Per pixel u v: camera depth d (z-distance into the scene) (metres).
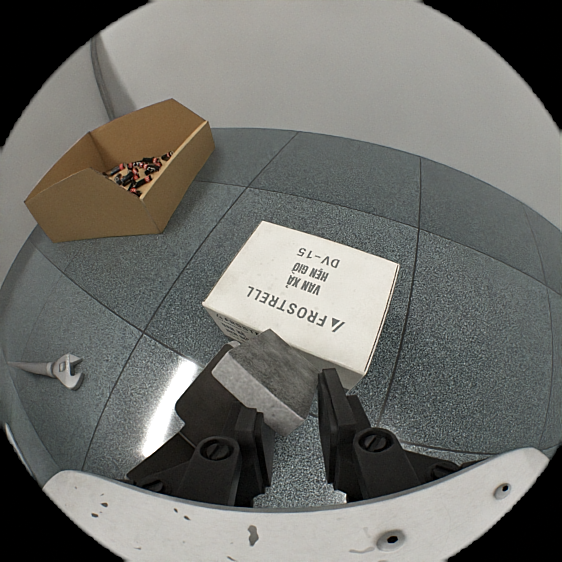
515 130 0.270
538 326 0.242
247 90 0.497
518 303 0.269
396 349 0.263
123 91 0.552
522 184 0.359
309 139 0.530
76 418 0.230
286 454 0.215
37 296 0.359
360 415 0.075
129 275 0.354
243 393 0.073
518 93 0.177
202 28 0.334
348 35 0.295
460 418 0.208
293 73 0.424
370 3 0.190
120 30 0.269
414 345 0.263
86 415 0.235
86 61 0.340
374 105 0.426
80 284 0.358
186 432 0.126
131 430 0.229
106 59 0.397
